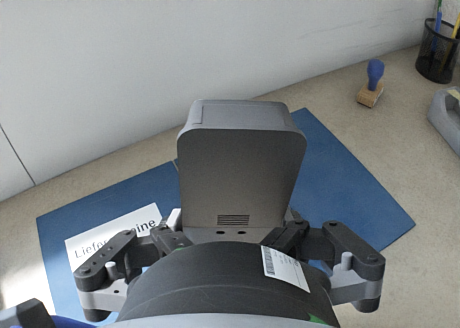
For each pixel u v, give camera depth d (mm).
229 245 106
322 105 520
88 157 471
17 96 359
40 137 411
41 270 362
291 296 83
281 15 462
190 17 405
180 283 86
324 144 463
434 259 339
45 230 396
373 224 376
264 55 498
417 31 623
